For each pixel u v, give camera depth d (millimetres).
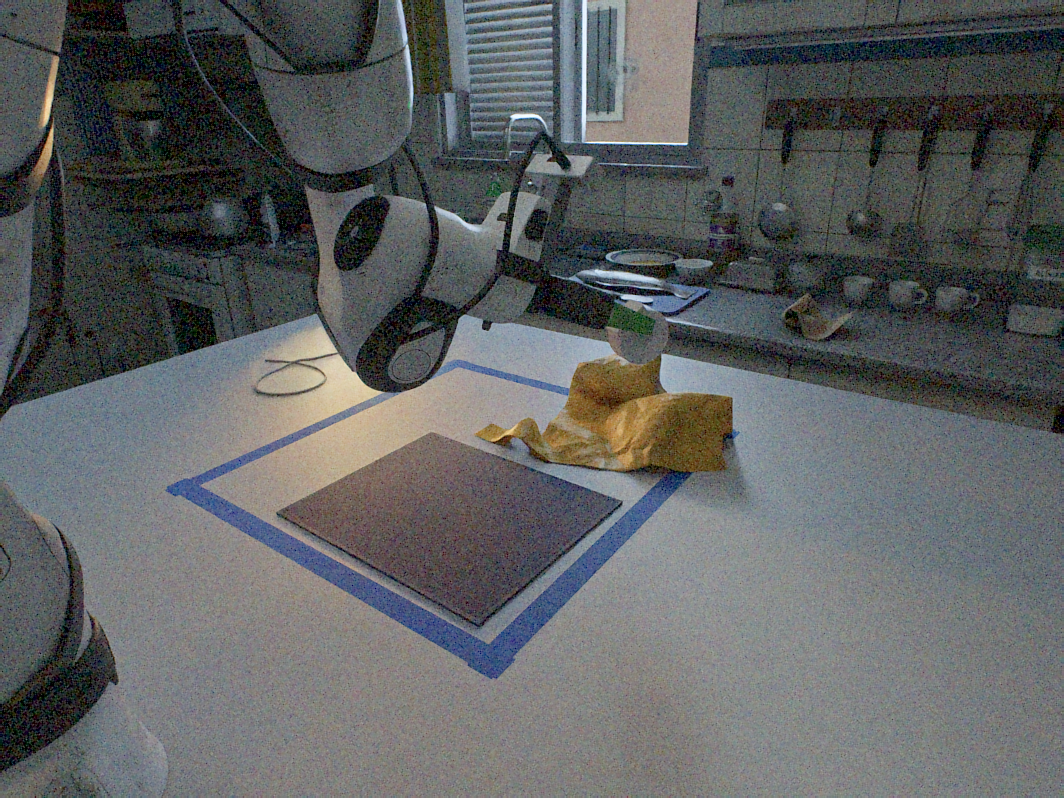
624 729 548
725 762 519
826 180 1743
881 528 786
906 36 1328
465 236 612
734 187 1886
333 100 464
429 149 2496
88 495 903
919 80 1558
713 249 1871
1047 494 841
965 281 1623
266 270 2476
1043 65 1424
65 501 890
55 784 425
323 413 1118
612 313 711
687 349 1564
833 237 1778
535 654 624
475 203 2455
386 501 862
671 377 1216
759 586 701
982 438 977
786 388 1157
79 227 3057
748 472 908
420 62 2164
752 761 519
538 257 667
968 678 586
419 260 585
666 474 909
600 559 748
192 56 542
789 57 1698
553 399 1143
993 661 602
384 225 566
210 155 3344
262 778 518
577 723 555
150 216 3239
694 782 505
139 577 743
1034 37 1418
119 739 476
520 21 2178
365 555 761
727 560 741
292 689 595
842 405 1090
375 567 741
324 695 588
